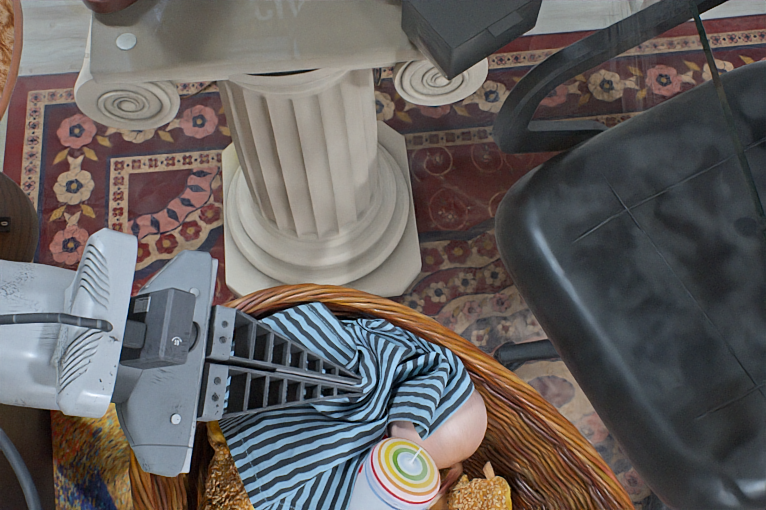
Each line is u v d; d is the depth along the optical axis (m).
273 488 0.487
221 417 0.446
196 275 0.454
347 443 0.503
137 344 0.365
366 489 0.488
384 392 0.522
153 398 0.421
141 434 0.416
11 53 0.463
